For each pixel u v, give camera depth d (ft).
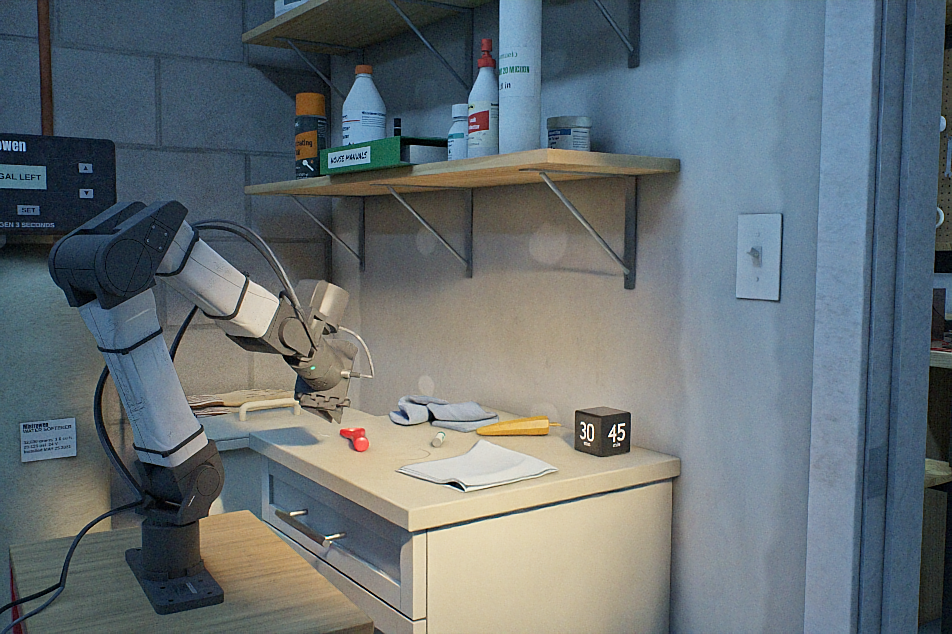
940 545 9.616
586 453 4.500
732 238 4.115
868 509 3.628
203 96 6.815
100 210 5.410
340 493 4.050
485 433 4.866
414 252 6.421
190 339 6.888
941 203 10.867
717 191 4.174
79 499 5.499
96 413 3.447
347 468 4.184
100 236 3.024
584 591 4.184
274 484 4.888
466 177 4.827
